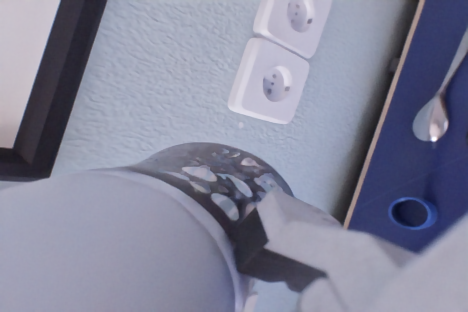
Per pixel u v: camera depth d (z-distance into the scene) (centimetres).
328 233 5.0
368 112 49.8
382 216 43.4
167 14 25.9
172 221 6.9
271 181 12.2
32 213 5.6
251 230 7.2
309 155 42.5
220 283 6.9
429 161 41.4
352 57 43.8
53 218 5.6
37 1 19.7
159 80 26.8
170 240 6.4
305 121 40.4
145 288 5.4
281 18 32.1
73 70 20.9
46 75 20.4
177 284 5.9
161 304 5.5
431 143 41.6
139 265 5.6
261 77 32.2
